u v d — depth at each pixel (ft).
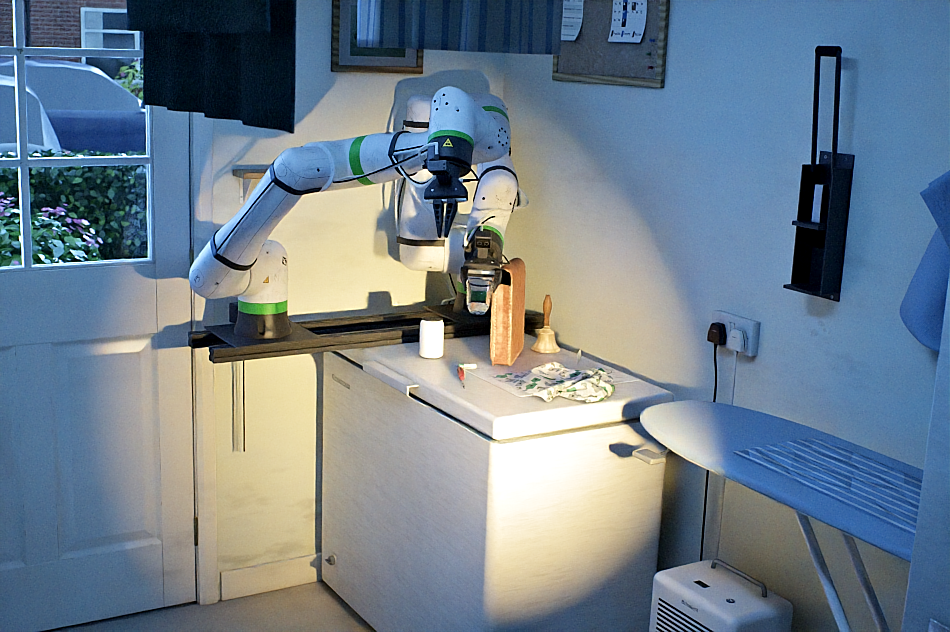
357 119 11.619
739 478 7.728
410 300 12.356
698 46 9.800
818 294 8.612
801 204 8.737
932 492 4.308
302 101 11.286
